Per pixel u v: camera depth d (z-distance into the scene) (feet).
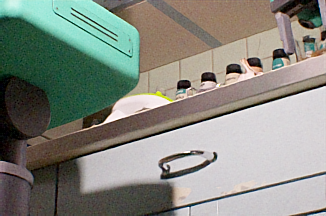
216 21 7.761
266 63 7.775
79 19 4.087
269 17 7.701
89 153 5.848
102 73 4.226
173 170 5.370
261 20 7.746
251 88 5.113
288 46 5.335
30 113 4.262
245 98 5.131
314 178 4.786
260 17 7.702
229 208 5.041
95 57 4.139
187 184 5.272
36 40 3.946
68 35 4.007
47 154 5.911
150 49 8.201
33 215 5.934
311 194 4.764
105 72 4.223
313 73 4.900
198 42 8.087
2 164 4.101
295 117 4.989
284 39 5.368
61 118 4.672
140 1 7.486
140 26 7.835
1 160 4.151
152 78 8.504
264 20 7.746
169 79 8.373
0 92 4.192
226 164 5.156
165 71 8.437
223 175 5.142
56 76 4.251
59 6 3.998
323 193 4.723
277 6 5.423
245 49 7.964
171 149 5.434
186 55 8.303
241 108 5.244
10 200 4.067
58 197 5.856
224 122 5.268
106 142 5.688
